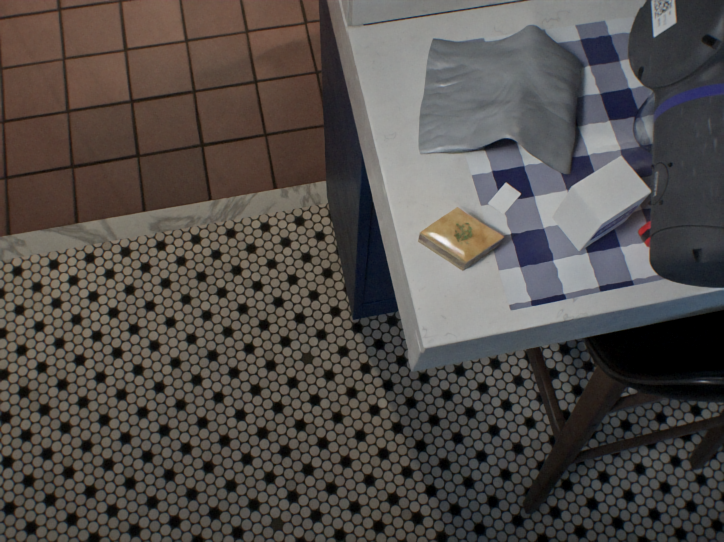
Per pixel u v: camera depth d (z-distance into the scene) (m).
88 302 1.678
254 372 1.634
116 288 1.691
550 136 0.763
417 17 0.883
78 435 1.577
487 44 0.817
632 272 0.751
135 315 1.671
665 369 0.873
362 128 0.889
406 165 0.786
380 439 1.593
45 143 1.812
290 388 1.625
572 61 0.801
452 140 0.775
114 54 1.906
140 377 1.623
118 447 1.571
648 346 0.973
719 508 1.565
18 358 1.629
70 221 1.744
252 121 1.852
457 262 0.737
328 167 1.563
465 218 0.735
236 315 1.678
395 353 1.659
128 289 1.691
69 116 1.843
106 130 1.830
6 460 1.555
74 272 1.701
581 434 1.199
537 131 0.755
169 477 1.553
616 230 0.766
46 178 1.781
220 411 1.603
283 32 1.947
